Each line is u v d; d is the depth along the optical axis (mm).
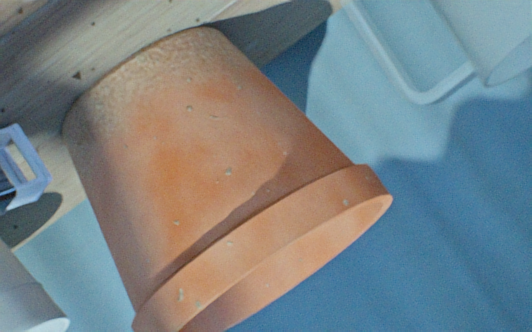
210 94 621
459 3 778
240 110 620
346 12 795
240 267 582
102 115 628
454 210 771
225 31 687
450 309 769
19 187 592
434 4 786
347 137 800
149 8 594
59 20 546
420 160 778
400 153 787
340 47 795
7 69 558
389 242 776
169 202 603
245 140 609
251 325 803
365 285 785
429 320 763
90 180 640
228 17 671
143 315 613
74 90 628
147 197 609
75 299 819
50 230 834
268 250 582
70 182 755
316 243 715
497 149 781
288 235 584
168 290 596
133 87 624
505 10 784
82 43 582
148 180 610
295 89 804
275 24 729
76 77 609
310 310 782
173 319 597
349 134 801
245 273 581
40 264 823
